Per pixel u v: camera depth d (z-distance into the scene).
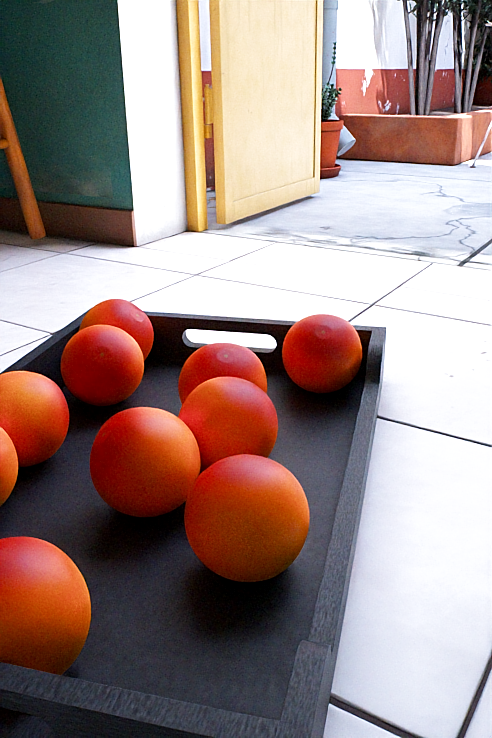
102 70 1.209
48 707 0.291
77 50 1.224
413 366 0.763
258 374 0.586
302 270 1.136
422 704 0.355
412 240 1.322
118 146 1.251
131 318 0.700
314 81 1.654
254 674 0.364
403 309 0.945
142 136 1.262
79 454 0.581
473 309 0.939
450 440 0.610
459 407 0.669
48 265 1.200
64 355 0.635
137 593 0.423
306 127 1.666
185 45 1.280
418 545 0.476
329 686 0.348
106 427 0.478
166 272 1.141
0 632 0.314
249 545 0.393
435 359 0.780
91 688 0.295
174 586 0.429
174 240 1.357
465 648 0.389
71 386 0.633
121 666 0.370
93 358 0.618
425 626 0.406
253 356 0.593
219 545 0.397
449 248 1.260
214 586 0.428
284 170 1.613
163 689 0.356
